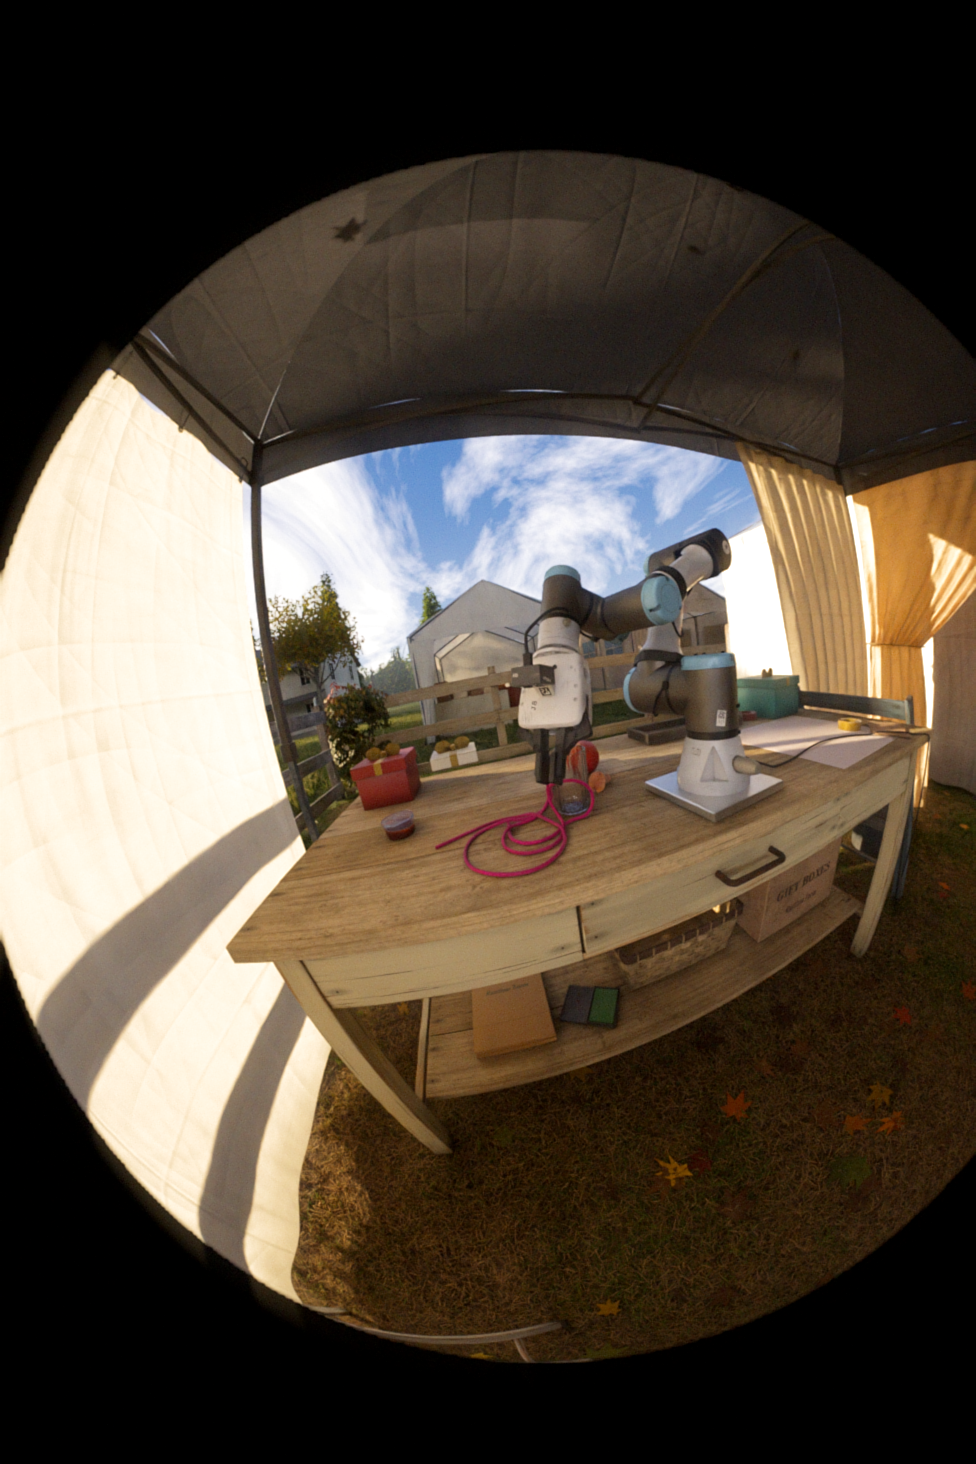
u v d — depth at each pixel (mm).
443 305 495
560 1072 577
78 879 187
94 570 217
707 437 1046
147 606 388
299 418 690
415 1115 447
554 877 380
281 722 914
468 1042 664
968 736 1156
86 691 242
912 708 600
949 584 834
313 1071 618
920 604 1033
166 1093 181
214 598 625
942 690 1309
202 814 548
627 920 428
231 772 681
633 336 669
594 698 4203
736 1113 488
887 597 1230
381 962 366
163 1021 266
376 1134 527
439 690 3769
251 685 796
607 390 908
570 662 434
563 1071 579
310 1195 310
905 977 575
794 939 743
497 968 404
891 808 647
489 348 679
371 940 317
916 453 668
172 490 380
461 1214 351
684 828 430
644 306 551
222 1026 403
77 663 214
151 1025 235
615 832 458
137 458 229
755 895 784
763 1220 221
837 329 420
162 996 290
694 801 469
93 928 192
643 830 448
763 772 552
